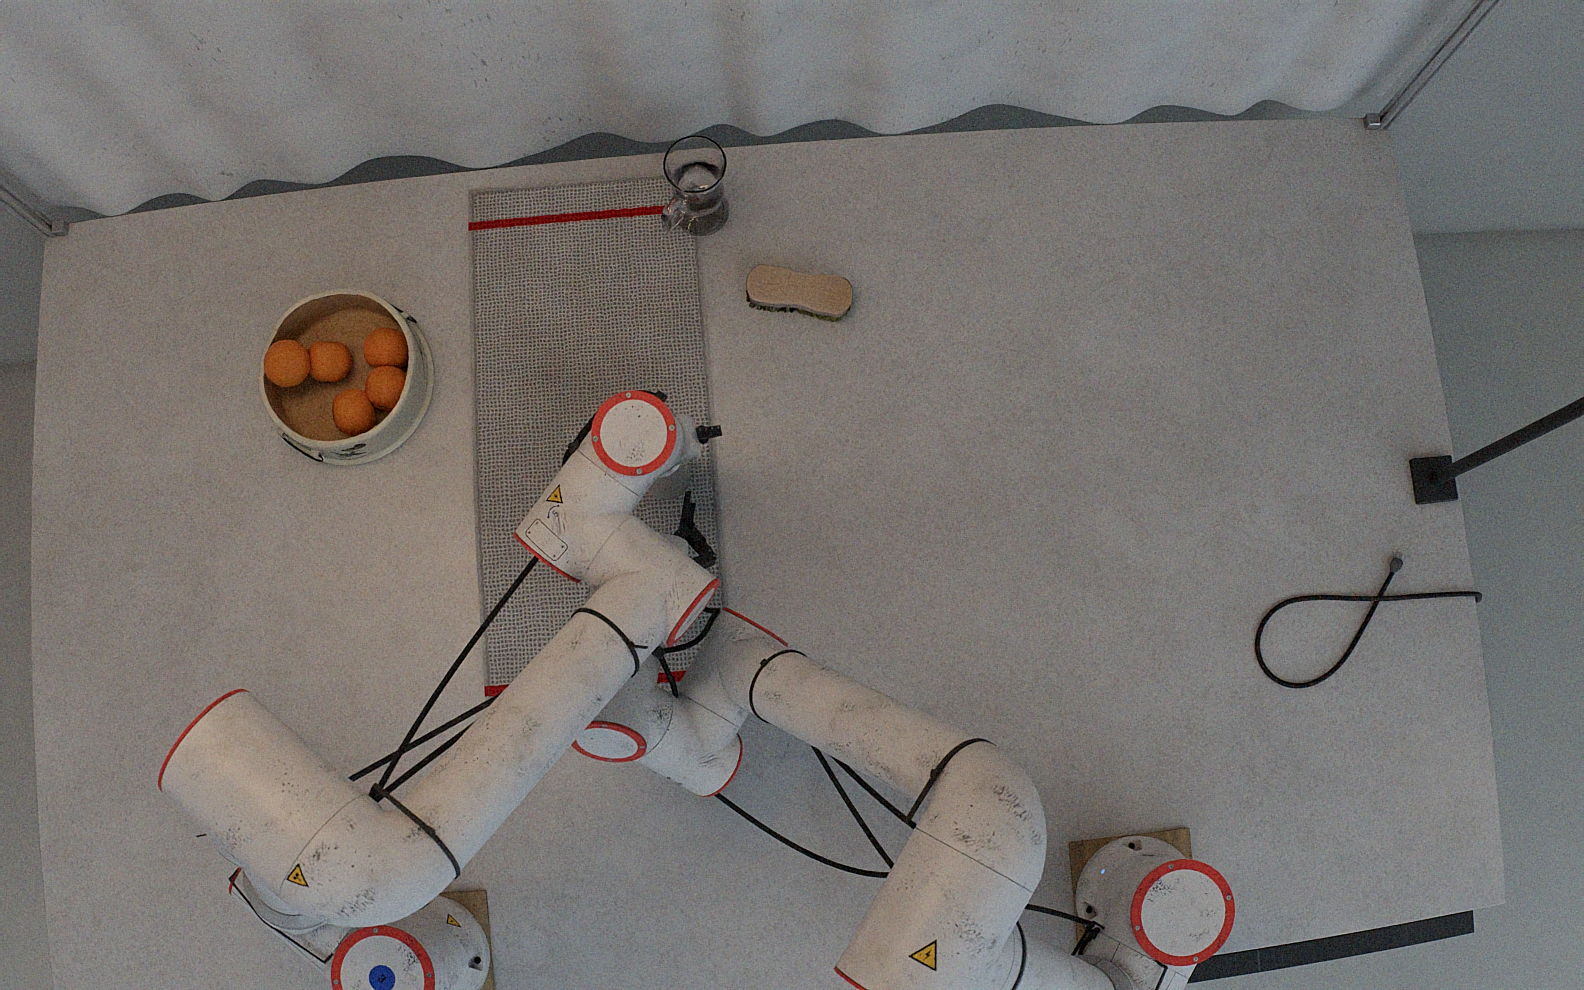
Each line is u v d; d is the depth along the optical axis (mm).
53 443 1740
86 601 1701
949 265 1803
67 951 1613
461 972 1542
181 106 1583
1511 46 1905
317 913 1072
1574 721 2538
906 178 1825
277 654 1694
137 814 1651
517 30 1528
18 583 2541
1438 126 2193
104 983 1607
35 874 2433
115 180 1724
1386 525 1748
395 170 2036
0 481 2579
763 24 1537
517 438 1748
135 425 1747
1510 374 2671
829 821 1668
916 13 1538
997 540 1736
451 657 1698
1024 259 1807
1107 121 1839
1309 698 1704
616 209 1807
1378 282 1811
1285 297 1804
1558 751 2527
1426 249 2718
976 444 1759
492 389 1759
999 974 1159
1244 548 1739
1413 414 1777
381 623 1704
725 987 1628
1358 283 1810
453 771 1148
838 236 1808
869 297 1793
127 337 1769
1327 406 1777
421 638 1702
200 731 1075
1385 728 1698
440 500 1735
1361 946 1648
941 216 1816
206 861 1642
